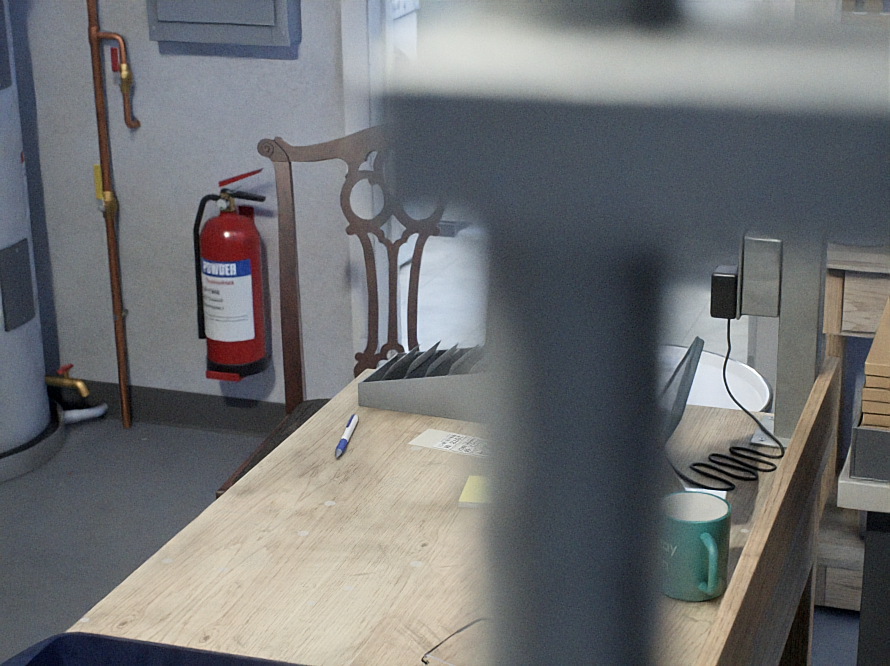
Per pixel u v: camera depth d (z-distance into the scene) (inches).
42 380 166.59
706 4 6.79
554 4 5.86
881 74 5.31
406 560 74.73
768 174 5.42
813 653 128.35
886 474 72.05
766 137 5.39
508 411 6.46
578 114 5.58
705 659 59.28
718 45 5.87
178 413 173.09
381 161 5.87
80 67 164.39
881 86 5.23
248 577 73.45
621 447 6.43
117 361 171.22
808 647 90.74
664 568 6.77
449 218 5.85
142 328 171.48
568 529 6.51
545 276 6.19
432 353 94.54
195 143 162.68
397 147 5.84
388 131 5.83
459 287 216.88
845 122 5.29
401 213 5.91
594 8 5.86
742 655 64.73
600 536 6.51
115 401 175.32
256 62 157.77
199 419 172.44
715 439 87.10
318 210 160.43
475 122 5.71
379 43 155.54
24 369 162.48
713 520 69.34
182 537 77.31
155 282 169.21
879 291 122.86
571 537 6.52
